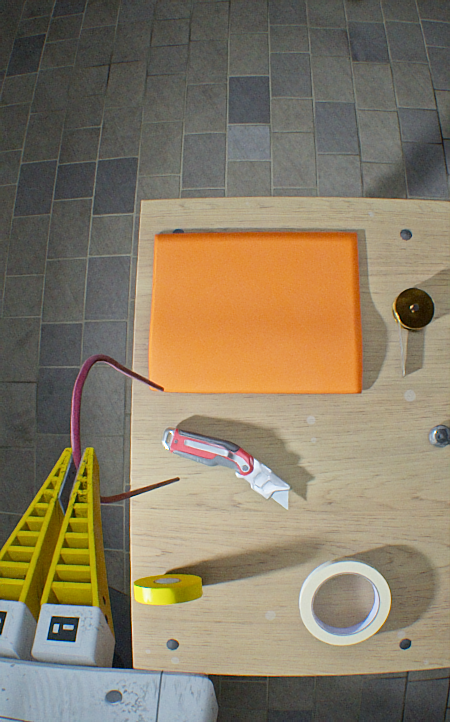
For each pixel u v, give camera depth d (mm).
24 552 231
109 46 1694
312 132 1602
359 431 692
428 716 1350
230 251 728
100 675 176
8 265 1606
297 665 656
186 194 1597
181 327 712
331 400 700
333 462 689
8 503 1513
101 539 259
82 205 1615
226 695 1401
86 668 179
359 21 1652
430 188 1555
